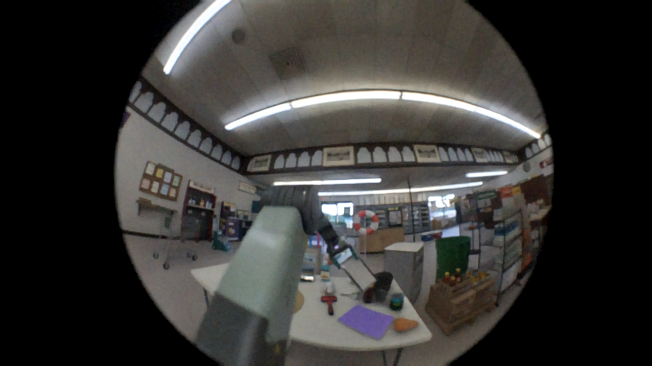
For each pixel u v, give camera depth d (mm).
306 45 1244
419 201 6596
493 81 812
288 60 1439
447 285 567
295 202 177
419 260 1178
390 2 504
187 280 608
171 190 1558
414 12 535
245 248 108
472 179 4844
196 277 343
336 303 492
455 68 1100
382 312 373
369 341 203
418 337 155
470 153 3098
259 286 73
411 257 993
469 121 2162
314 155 4084
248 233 128
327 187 6212
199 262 1193
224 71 1295
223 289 60
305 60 1502
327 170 4005
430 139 3375
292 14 730
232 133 3134
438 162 3209
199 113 1998
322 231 480
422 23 649
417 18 606
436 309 535
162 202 1249
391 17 718
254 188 5279
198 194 2464
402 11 583
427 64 1275
